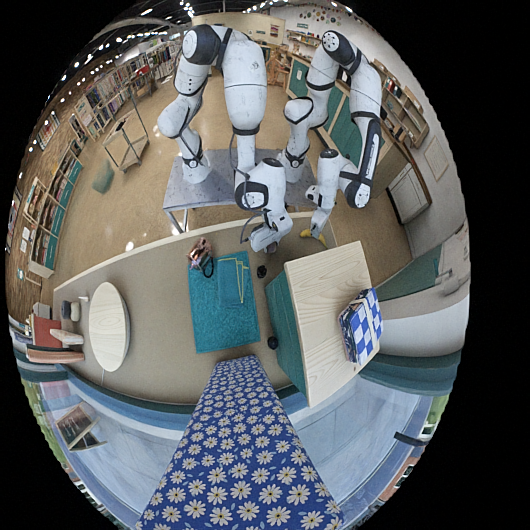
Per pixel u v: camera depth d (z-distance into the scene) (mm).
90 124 1447
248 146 374
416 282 345
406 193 945
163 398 474
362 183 253
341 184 348
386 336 317
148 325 546
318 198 442
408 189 871
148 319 551
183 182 697
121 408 381
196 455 107
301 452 89
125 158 1370
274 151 757
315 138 1573
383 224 1280
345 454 652
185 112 365
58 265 1133
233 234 637
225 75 176
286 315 359
